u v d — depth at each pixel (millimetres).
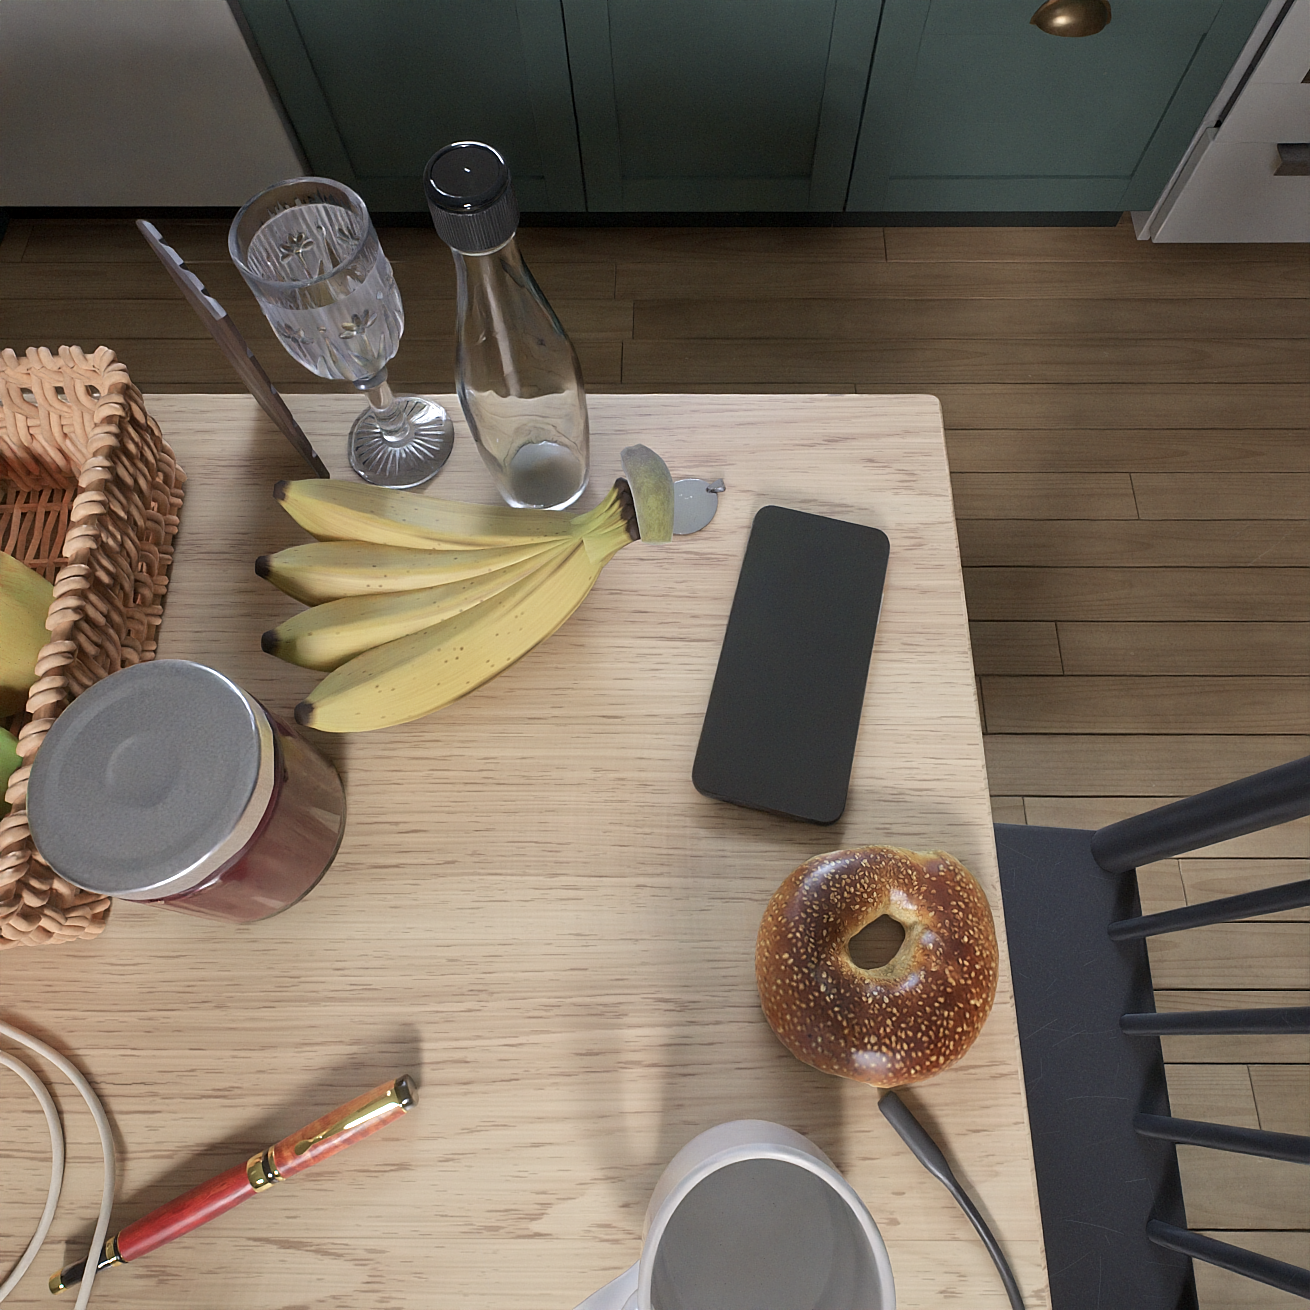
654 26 1166
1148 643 1256
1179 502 1339
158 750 332
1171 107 1256
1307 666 1242
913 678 439
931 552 465
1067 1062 645
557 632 449
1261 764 1192
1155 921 626
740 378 1426
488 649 410
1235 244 1523
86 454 458
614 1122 369
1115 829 672
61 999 387
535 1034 381
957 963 367
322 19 1161
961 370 1430
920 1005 358
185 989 389
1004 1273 345
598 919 398
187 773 328
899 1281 348
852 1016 355
